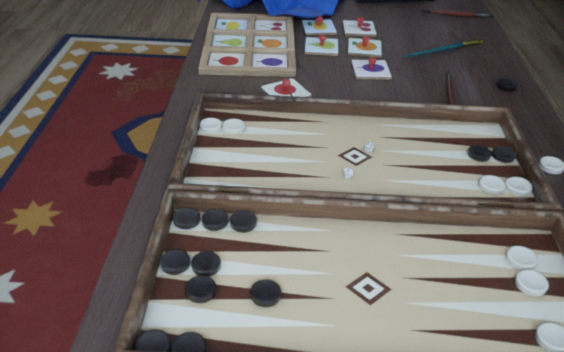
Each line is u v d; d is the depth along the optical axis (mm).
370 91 873
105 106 1636
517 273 572
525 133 791
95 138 1506
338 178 688
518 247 592
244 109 805
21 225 1235
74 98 1666
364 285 554
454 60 967
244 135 756
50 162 1417
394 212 619
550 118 825
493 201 625
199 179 678
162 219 587
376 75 900
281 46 979
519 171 710
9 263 1146
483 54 988
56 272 1131
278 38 1004
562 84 1837
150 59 1878
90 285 1107
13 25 2078
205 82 881
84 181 1361
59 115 1591
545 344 498
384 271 569
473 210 614
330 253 587
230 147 733
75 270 1137
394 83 896
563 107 1720
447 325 519
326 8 1115
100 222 1250
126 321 484
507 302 542
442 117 797
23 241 1197
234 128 757
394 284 556
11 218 1252
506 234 618
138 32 2061
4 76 1773
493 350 499
